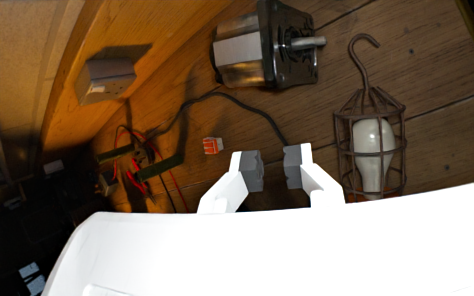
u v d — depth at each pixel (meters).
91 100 0.369
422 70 0.230
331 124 0.319
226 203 0.106
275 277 0.068
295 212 0.084
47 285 0.077
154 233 0.093
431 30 0.209
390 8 0.230
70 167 1.114
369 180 0.256
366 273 0.059
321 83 0.311
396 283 0.054
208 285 0.071
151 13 0.287
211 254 0.080
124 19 0.271
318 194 0.095
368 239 0.067
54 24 0.259
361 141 0.242
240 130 0.411
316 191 0.097
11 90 0.328
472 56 0.187
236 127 0.414
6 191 0.969
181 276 0.076
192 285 0.073
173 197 0.588
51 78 0.383
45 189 1.888
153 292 0.073
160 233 0.093
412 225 0.064
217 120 0.434
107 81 0.335
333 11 0.271
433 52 0.216
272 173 0.399
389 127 0.233
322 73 0.306
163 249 0.086
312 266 0.067
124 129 0.640
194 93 0.449
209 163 0.477
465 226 0.055
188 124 0.481
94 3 0.232
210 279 0.073
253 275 0.070
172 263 0.081
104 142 0.747
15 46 0.243
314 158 0.348
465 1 0.453
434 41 0.211
